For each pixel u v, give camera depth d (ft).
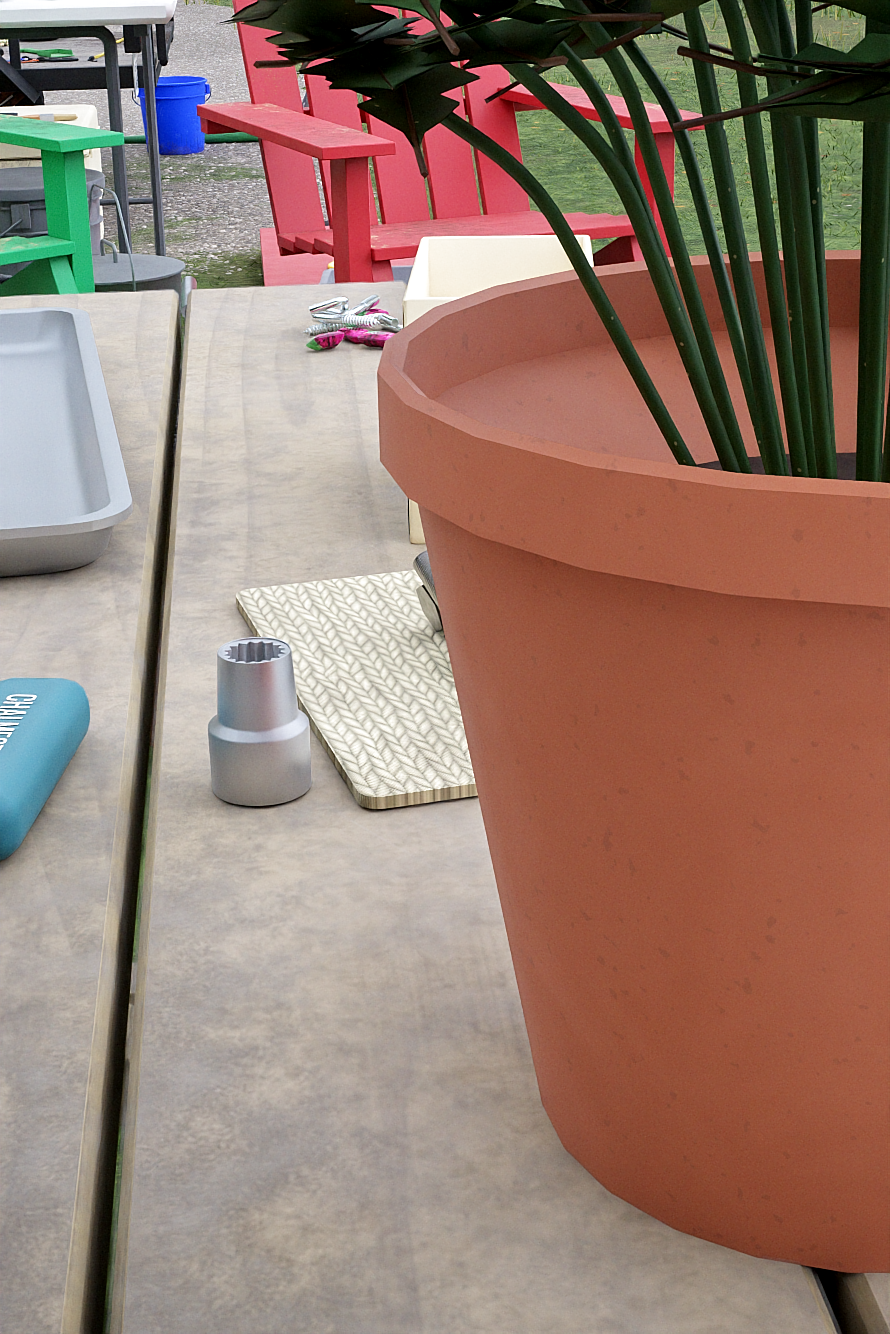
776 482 1.106
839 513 1.097
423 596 2.442
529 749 1.323
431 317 1.499
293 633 2.466
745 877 1.246
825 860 1.224
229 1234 1.437
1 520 2.919
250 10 1.296
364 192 10.765
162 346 3.940
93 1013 1.710
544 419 1.572
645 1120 1.401
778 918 1.254
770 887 1.245
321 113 12.326
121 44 21.250
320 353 3.863
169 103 23.663
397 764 2.114
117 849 1.994
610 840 1.297
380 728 2.200
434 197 12.578
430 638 2.442
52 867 1.954
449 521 1.308
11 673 2.410
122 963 1.896
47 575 2.728
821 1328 1.335
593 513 1.160
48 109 18.215
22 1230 1.445
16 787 1.969
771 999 1.287
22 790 1.973
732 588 1.129
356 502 3.000
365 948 1.801
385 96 1.332
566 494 1.170
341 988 1.739
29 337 3.866
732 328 1.511
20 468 3.159
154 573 2.833
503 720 1.343
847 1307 1.394
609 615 1.205
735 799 1.222
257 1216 1.455
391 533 2.865
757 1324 1.340
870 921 1.237
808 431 1.386
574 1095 1.467
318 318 3.992
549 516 1.184
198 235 19.089
